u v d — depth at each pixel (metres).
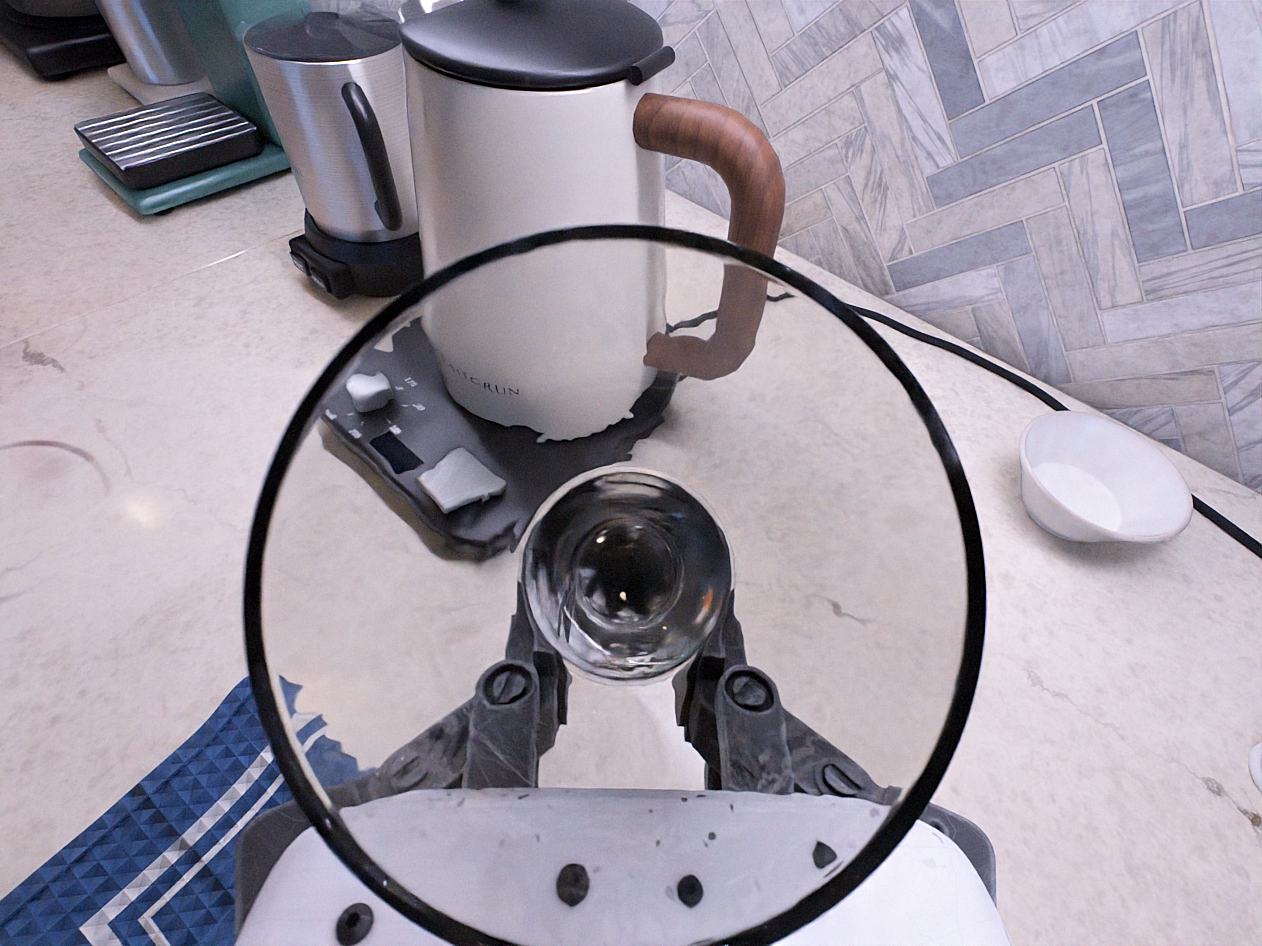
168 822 0.243
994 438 0.424
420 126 0.261
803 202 0.512
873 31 0.408
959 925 0.078
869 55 0.417
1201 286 0.367
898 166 0.445
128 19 0.574
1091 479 0.390
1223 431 0.401
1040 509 0.360
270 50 0.394
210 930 0.227
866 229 0.488
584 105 0.241
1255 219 0.335
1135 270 0.385
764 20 0.451
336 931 0.072
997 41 0.366
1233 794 0.290
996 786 0.285
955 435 0.423
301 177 0.411
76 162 0.563
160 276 0.471
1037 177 0.391
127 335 0.429
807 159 0.488
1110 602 0.349
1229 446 0.403
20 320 0.431
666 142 0.257
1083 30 0.339
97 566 0.322
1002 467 0.407
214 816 0.248
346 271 0.445
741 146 0.244
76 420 0.381
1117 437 0.381
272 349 0.430
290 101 0.366
